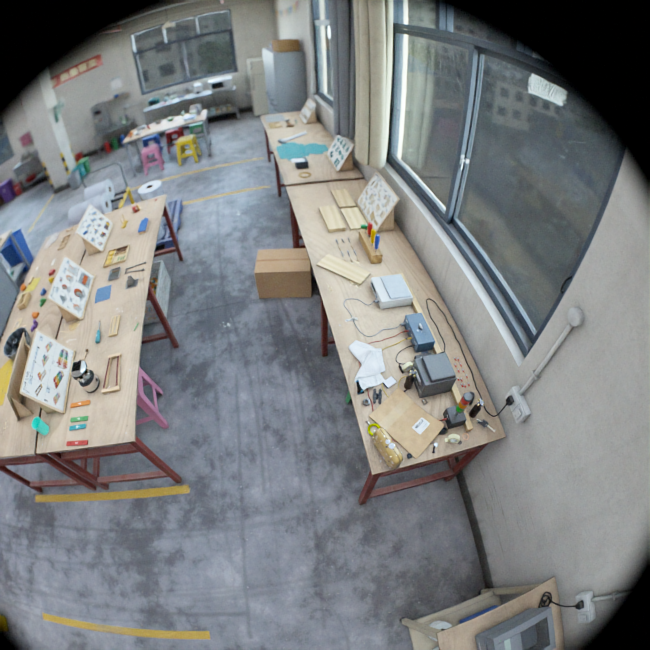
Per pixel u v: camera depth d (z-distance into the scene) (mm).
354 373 1794
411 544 2039
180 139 4728
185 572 1997
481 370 1766
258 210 3993
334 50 1977
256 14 4371
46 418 1732
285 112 4307
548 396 1214
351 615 1818
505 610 1068
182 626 1785
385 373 1785
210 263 3509
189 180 4646
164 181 4741
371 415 1659
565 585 1012
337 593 1905
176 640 1724
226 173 4651
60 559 1978
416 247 2274
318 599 1890
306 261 2981
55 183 5177
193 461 2420
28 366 1609
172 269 3512
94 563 1991
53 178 5063
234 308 3150
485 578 1816
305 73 3766
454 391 1674
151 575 1975
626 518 719
